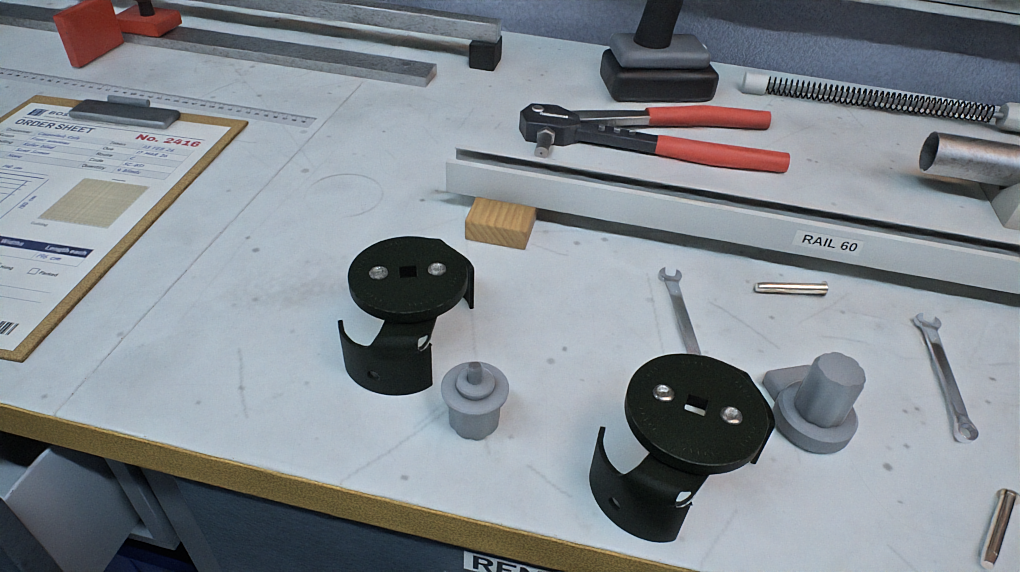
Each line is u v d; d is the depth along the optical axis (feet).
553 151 2.129
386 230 1.769
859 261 1.669
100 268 1.571
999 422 1.402
